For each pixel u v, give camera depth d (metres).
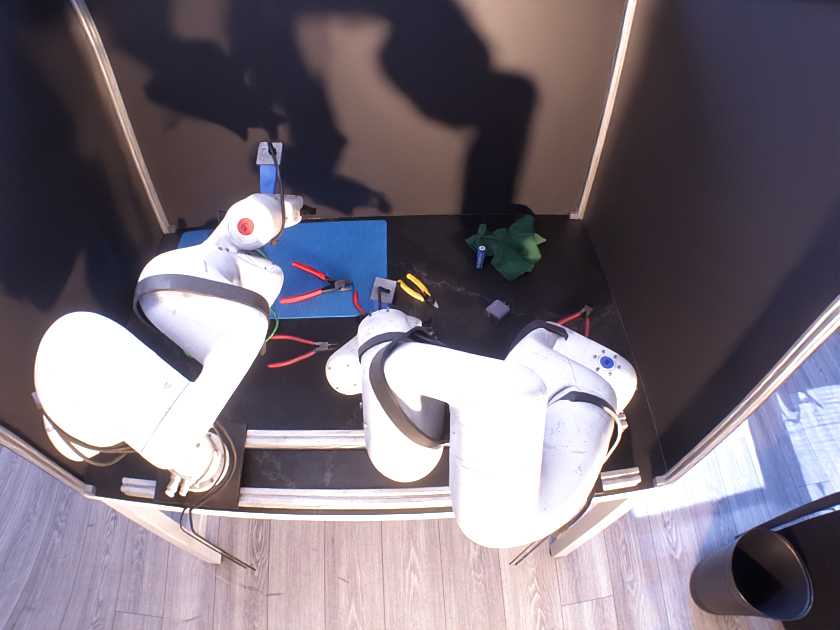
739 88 0.582
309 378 1.018
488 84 1.038
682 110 0.756
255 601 1.359
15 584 1.306
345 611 1.357
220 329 0.436
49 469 0.709
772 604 1.134
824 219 0.456
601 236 1.216
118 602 1.297
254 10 0.859
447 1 0.875
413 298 1.156
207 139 1.104
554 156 1.199
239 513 0.837
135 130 1.051
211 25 0.871
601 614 1.322
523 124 1.124
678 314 0.850
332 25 0.907
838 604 1.066
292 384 1.008
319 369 1.032
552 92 1.052
